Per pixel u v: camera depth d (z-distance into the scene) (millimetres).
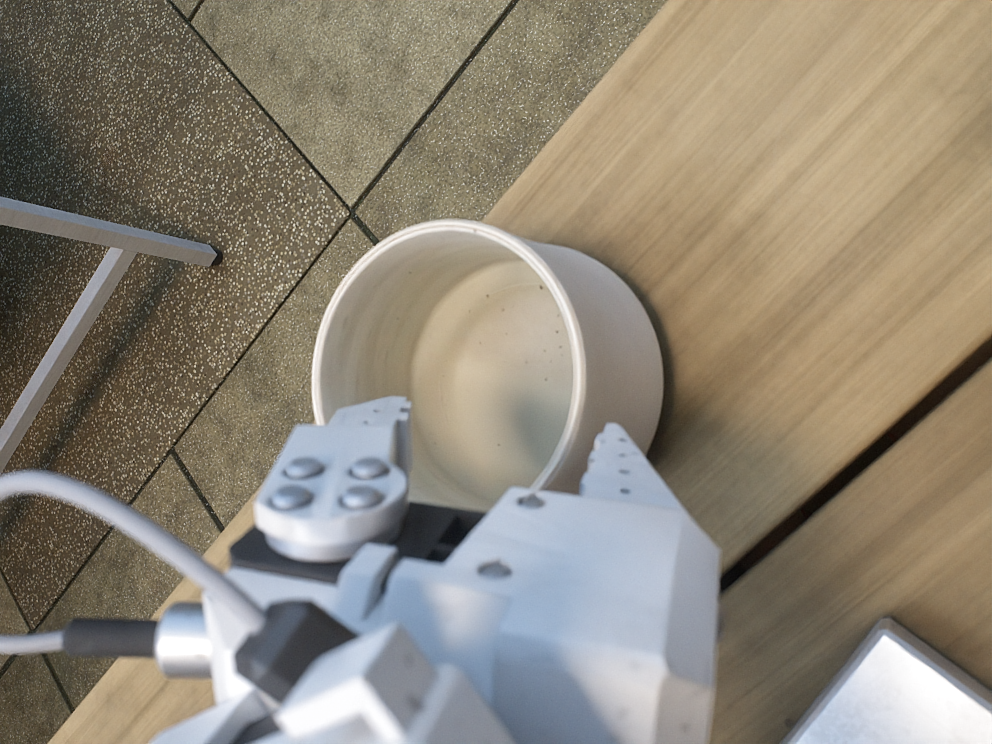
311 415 1460
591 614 96
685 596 103
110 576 1693
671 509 122
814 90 233
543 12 1278
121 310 1708
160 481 1634
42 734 1780
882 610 220
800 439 231
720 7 247
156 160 1678
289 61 1520
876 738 204
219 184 1590
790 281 234
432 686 71
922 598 215
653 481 150
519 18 1298
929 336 217
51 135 1848
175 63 1664
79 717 370
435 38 1371
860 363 225
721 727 238
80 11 1820
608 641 91
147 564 1642
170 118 1664
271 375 1507
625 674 89
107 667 1687
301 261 1485
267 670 82
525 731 94
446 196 1347
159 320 1653
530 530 116
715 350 244
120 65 1745
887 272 223
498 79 1311
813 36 234
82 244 1778
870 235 225
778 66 238
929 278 218
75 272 1785
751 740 234
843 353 227
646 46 257
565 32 1259
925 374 217
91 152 1778
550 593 100
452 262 242
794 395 233
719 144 245
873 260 224
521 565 107
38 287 1845
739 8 244
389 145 1405
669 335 250
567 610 97
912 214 220
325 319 225
